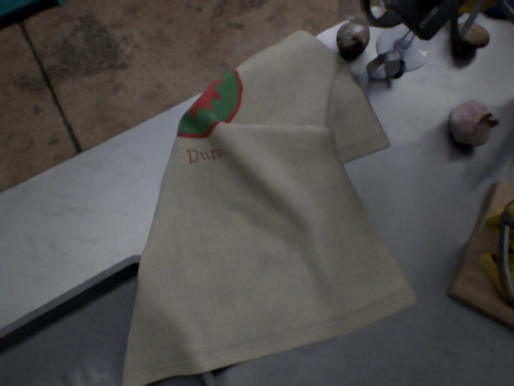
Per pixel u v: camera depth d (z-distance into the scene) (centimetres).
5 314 45.7
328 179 49.3
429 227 47.7
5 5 152.6
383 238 47.3
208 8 165.9
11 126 152.0
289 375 43.4
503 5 26.6
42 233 48.4
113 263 47.2
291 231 47.2
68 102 154.5
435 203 48.5
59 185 50.1
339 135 50.9
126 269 44.2
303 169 49.1
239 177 49.1
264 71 52.0
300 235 46.6
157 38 162.1
